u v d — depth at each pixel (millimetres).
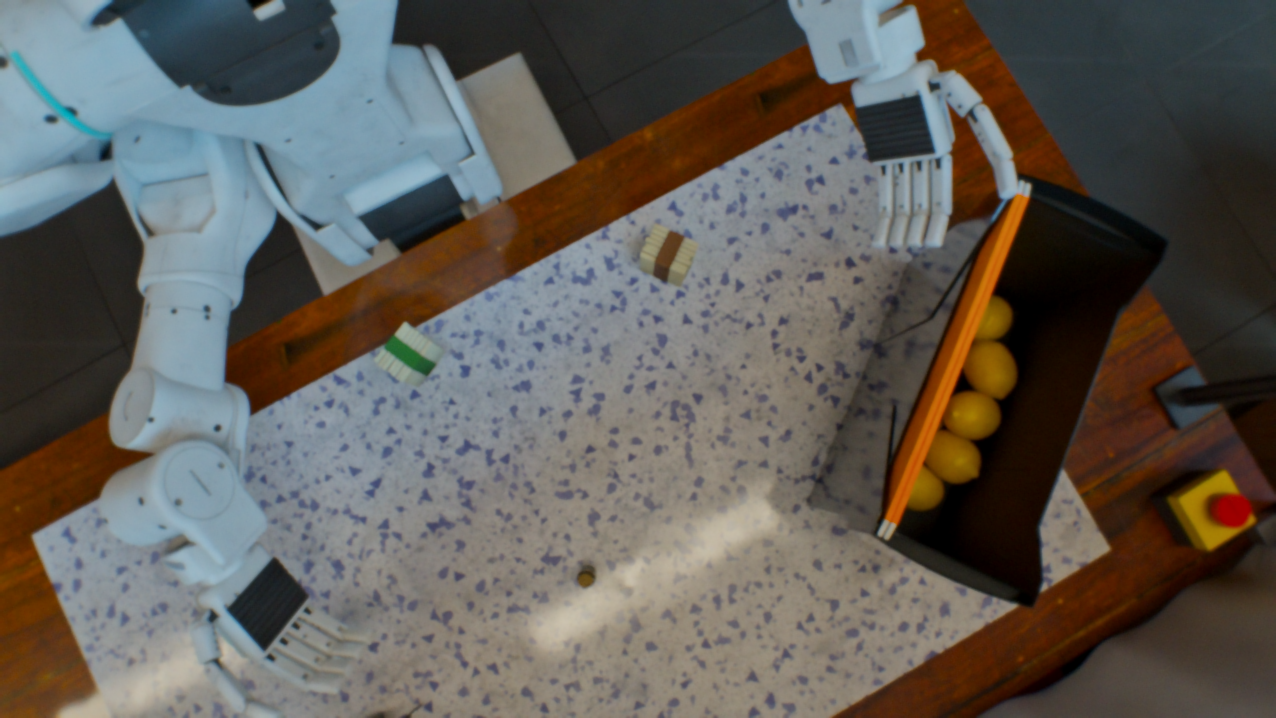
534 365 919
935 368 685
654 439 908
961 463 822
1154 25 1797
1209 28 1796
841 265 933
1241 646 741
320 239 834
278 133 596
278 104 555
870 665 874
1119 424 910
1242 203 1740
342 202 809
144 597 887
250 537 687
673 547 892
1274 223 1734
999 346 843
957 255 743
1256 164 1752
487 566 890
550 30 1801
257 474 905
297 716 870
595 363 919
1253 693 661
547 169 1362
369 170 751
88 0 345
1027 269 813
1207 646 771
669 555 891
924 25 976
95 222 1748
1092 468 904
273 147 616
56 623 887
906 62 672
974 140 956
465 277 937
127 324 1717
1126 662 819
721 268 933
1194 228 1734
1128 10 1802
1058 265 774
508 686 873
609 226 941
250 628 700
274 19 462
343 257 896
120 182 741
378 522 897
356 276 1340
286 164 733
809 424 909
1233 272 1720
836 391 914
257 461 907
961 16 977
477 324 926
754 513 896
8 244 1744
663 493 900
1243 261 1723
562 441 908
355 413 913
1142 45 1790
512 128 1373
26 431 1689
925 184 721
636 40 1796
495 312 928
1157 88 1777
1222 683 697
